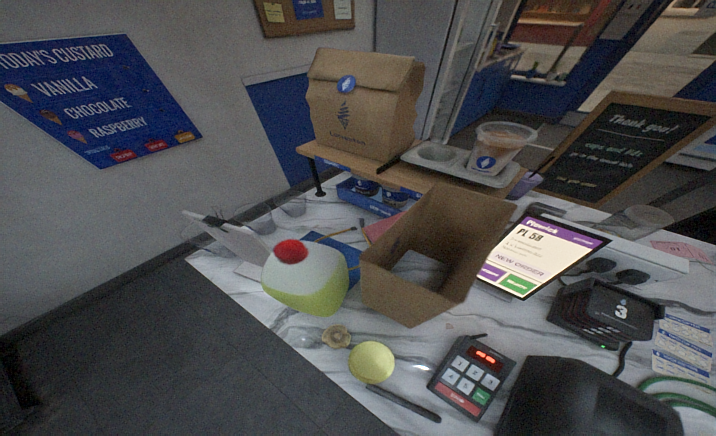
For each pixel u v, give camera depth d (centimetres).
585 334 43.9
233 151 143.5
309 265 28.8
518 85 305.2
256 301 50.7
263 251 39.5
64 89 82.7
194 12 94.2
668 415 27.9
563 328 46.0
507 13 260.6
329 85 44.9
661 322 47.4
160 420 100.6
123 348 120.7
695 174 232.2
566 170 162.3
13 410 93.2
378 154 52.6
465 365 39.2
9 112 78.0
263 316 48.4
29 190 92.4
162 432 97.9
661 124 126.2
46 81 78.9
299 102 155.2
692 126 121.1
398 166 52.5
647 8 210.8
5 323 114.7
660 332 46.1
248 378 111.4
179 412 102.5
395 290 29.5
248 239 35.9
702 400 38.5
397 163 53.4
